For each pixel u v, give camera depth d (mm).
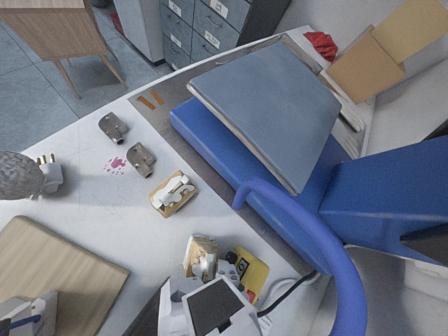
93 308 138
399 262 193
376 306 177
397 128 396
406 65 515
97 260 153
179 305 72
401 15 320
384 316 164
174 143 237
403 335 141
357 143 427
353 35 570
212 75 156
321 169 258
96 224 171
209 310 56
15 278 124
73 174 178
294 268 234
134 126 225
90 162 190
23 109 765
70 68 934
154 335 139
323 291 239
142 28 848
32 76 834
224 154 203
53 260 139
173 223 202
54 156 177
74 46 611
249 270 154
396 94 526
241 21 533
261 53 203
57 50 589
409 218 118
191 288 90
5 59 806
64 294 133
